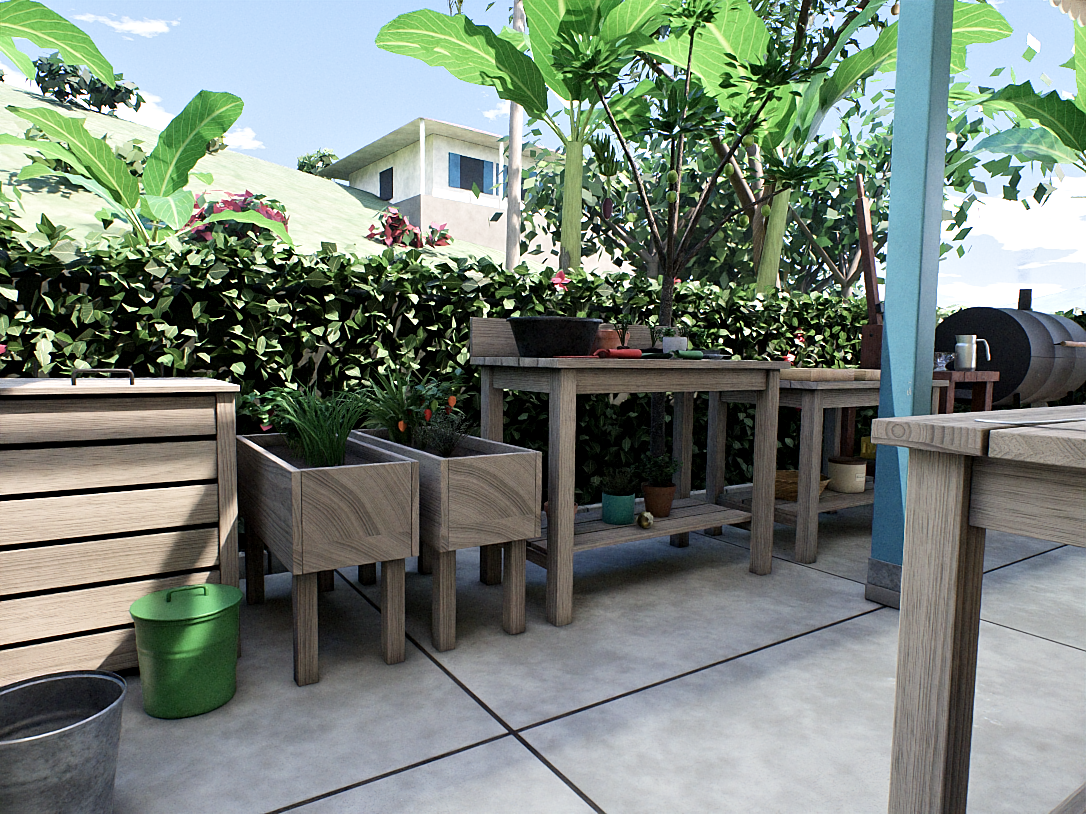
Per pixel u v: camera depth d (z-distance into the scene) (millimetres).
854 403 2878
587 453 3600
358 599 2293
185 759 1377
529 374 2193
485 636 2006
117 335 2409
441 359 3053
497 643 1958
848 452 3808
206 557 1783
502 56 5829
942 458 727
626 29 5516
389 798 1266
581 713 1579
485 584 2462
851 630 2087
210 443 1768
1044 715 1595
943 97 2173
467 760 1388
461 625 2085
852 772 1366
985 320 3805
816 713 1593
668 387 2283
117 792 1270
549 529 2096
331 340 2721
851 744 1466
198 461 1756
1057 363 3819
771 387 2551
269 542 1819
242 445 2113
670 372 2283
